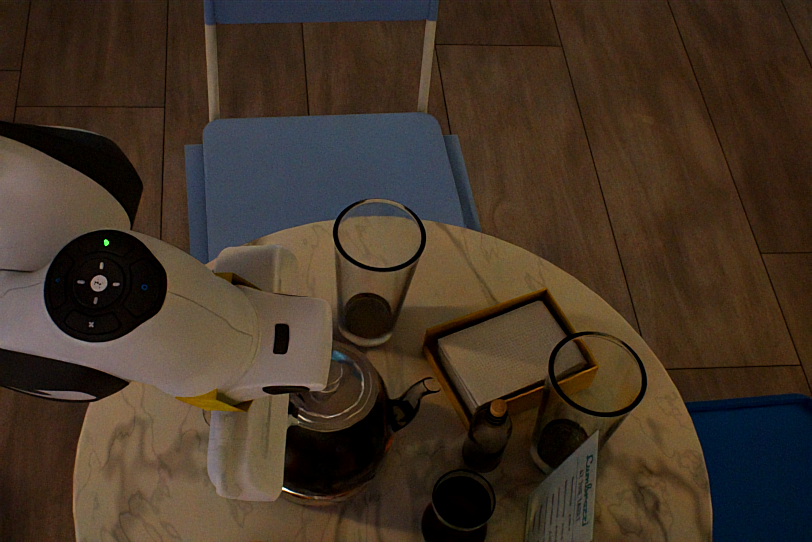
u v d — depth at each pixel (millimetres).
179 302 656
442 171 1684
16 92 2315
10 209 711
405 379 1131
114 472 1036
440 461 1080
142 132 2288
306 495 1015
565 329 1152
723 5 2747
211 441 816
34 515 1776
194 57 2435
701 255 2255
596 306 1213
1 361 692
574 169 2359
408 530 1033
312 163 1665
